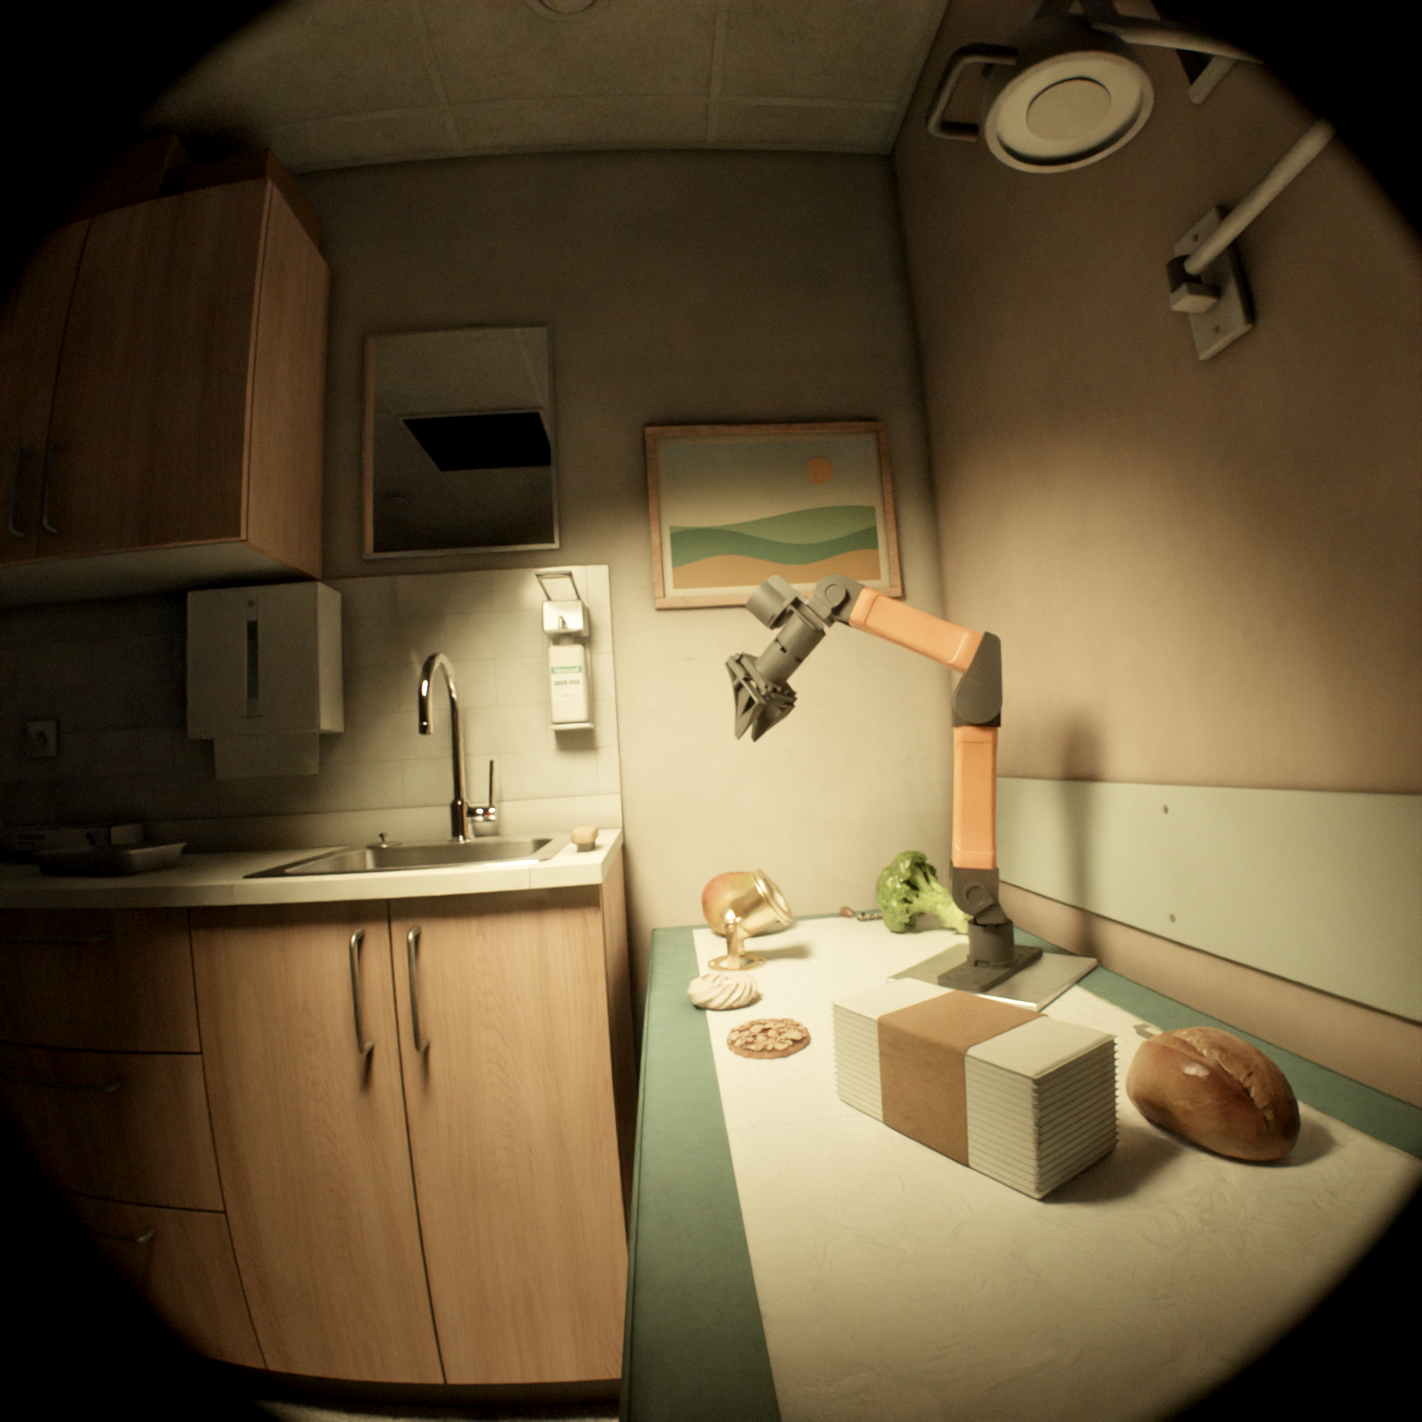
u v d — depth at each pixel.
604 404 1.583
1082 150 0.492
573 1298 0.980
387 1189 0.969
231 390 1.201
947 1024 0.595
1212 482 0.787
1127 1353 0.329
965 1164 0.540
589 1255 0.987
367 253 1.561
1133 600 0.954
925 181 1.498
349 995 0.985
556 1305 0.977
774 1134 0.621
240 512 1.189
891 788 1.578
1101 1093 0.527
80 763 1.423
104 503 1.168
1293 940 0.688
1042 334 1.116
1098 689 1.051
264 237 1.238
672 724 1.547
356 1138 0.971
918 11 1.277
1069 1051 0.519
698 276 1.623
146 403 1.186
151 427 1.184
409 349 1.542
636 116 1.534
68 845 1.285
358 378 1.540
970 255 1.332
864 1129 0.617
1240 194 0.673
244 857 1.307
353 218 1.564
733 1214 0.506
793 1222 0.491
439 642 1.510
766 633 1.579
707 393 1.605
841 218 1.665
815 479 1.602
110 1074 0.942
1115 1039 0.748
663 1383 0.348
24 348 1.169
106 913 0.960
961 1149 0.543
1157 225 0.815
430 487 1.525
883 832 1.570
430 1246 0.968
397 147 1.539
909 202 1.602
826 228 1.659
